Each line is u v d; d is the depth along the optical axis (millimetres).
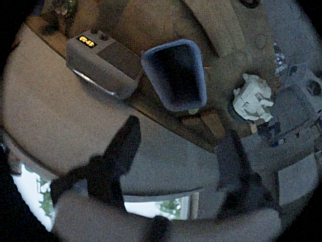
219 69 333
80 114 245
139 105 438
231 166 54
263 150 1357
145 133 436
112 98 367
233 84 376
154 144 450
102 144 274
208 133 764
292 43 434
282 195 433
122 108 390
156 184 360
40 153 97
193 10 175
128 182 280
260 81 254
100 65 194
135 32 251
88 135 247
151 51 185
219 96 443
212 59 307
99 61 189
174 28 239
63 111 198
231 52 254
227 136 71
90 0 123
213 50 279
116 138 55
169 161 477
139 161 355
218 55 274
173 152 527
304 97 584
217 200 729
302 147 599
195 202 510
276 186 704
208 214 520
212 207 607
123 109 392
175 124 599
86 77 182
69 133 197
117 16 199
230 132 69
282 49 617
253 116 301
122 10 184
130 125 67
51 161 119
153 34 258
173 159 505
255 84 250
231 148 61
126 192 255
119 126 351
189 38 260
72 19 154
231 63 302
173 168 477
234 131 68
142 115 462
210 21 192
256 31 176
